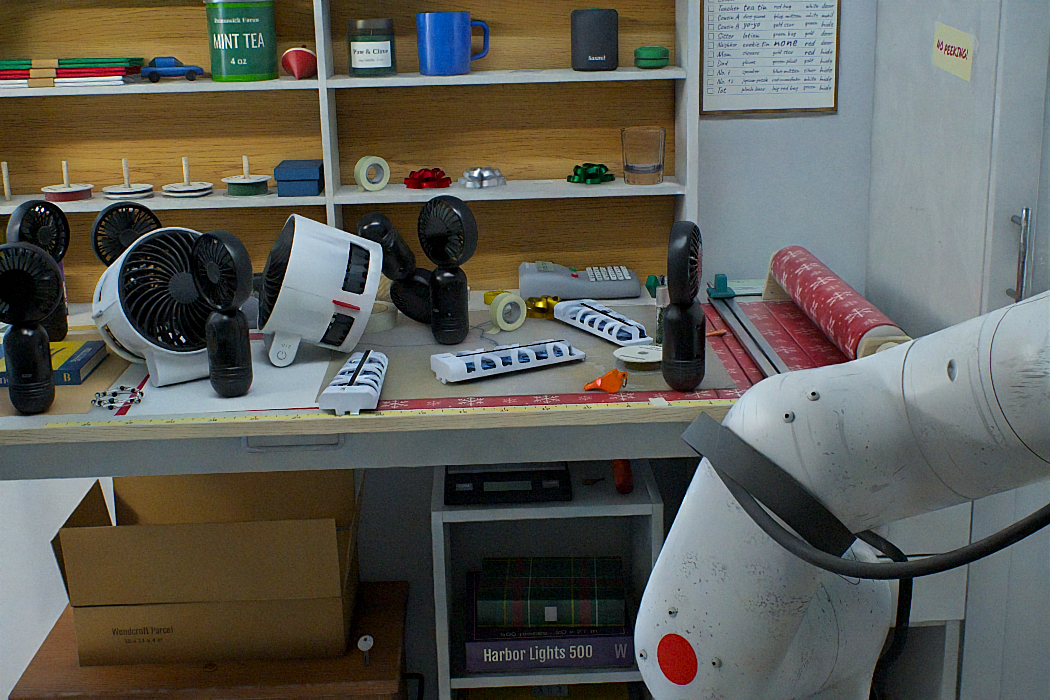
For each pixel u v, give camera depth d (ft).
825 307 6.065
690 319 5.557
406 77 6.920
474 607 7.560
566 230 7.526
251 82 6.867
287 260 5.996
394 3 7.171
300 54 6.907
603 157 7.426
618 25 7.243
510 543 8.011
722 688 2.192
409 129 7.348
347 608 7.127
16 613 8.039
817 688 2.353
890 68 7.078
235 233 7.463
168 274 5.848
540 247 7.546
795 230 7.600
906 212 6.889
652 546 7.007
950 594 5.763
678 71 6.930
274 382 5.952
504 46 7.250
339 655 6.968
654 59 7.028
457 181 7.432
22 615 8.044
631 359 5.923
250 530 6.716
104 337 6.084
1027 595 6.239
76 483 7.839
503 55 7.263
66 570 6.757
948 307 6.309
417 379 5.933
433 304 6.407
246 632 6.915
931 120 6.461
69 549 6.715
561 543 8.023
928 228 6.556
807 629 2.269
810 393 2.074
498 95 7.317
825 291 6.191
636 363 5.954
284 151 7.355
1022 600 6.245
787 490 2.050
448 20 6.862
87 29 7.149
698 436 2.177
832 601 2.335
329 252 6.058
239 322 5.663
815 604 2.305
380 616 7.396
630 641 7.197
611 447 5.815
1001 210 5.737
